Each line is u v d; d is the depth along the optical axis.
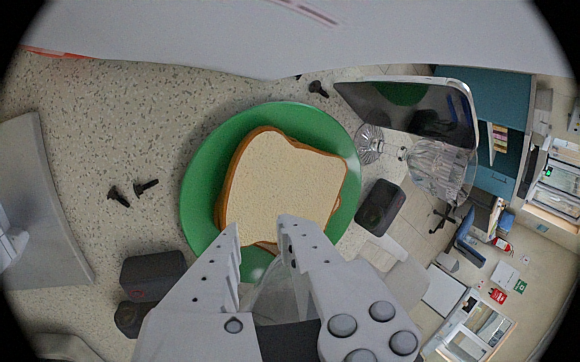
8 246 0.064
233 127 0.167
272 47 0.085
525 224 1.883
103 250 0.157
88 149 0.126
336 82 0.198
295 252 0.077
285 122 0.189
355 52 0.068
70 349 0.122
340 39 0.061
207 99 0.166
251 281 0.227
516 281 1.739
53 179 0.112
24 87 0.070
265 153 0.171
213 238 0.199
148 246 0.182
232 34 0.073
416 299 0.655
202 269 0.067
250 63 0.121
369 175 0.282
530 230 1.831
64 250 0.121
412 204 1.782
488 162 1.189
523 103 0.633
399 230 1.823
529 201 1.613
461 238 1.835
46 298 0.122
